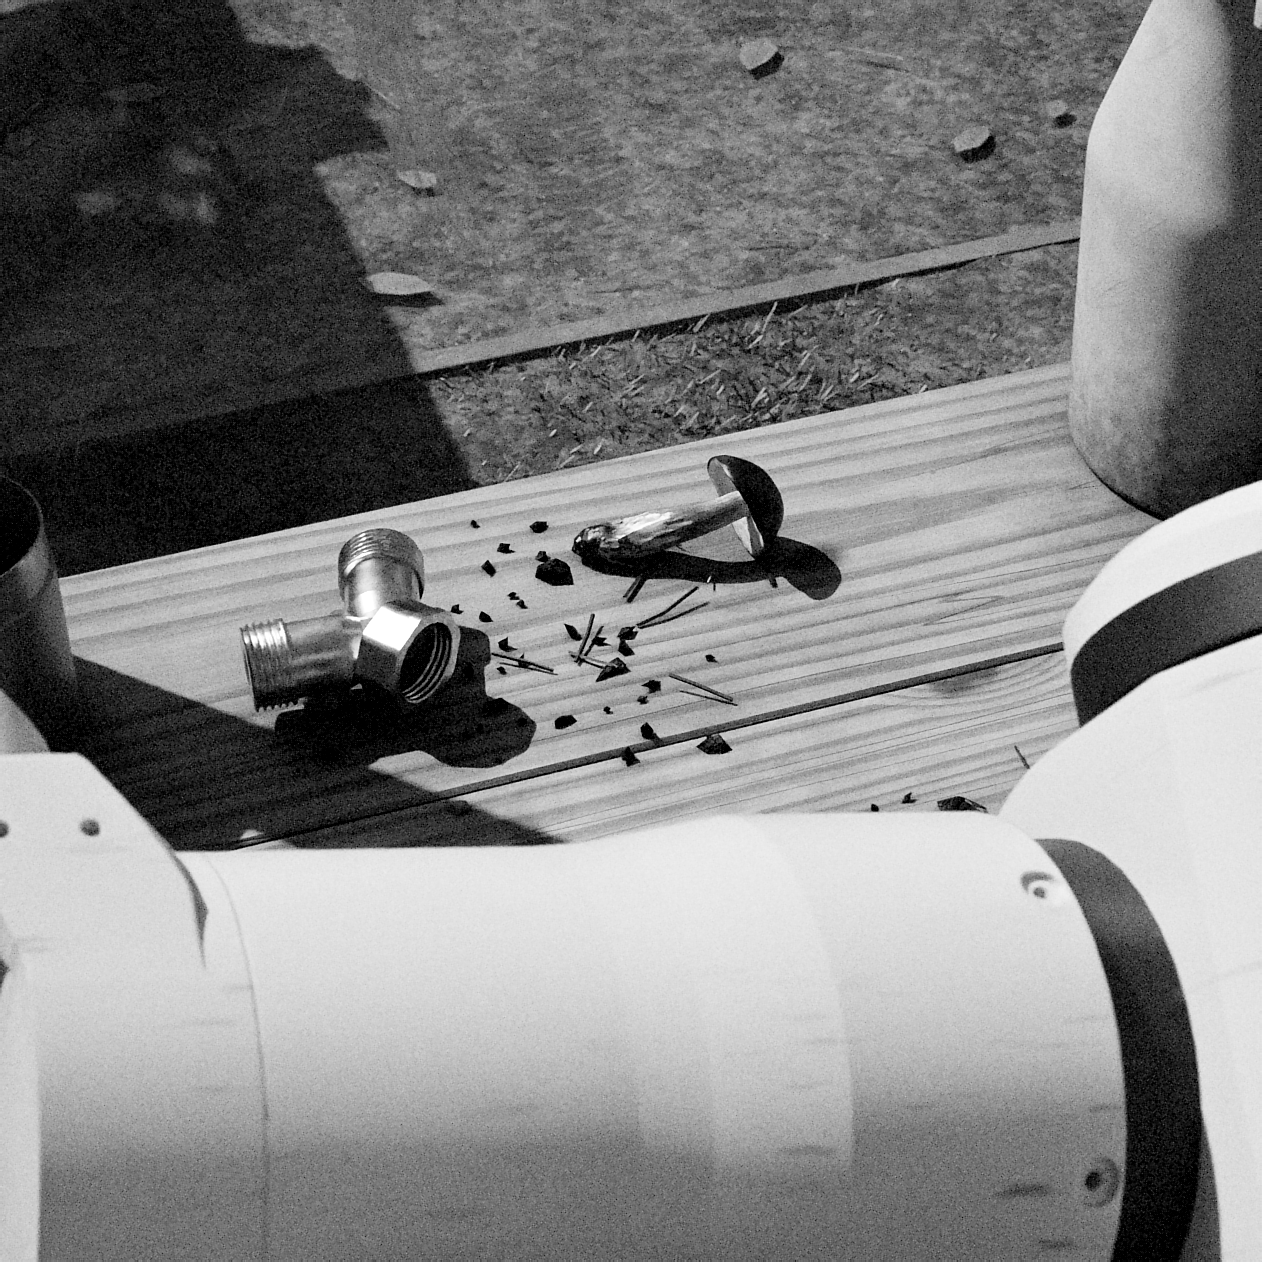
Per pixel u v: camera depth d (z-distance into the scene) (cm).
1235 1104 34.7
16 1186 31.5
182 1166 30.8
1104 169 92.1
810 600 93.4
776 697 89.6
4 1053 32.3
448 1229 32.0
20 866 31.9
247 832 85.4
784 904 34.4
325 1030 31.8
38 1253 30.3
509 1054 32.4
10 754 33.2
